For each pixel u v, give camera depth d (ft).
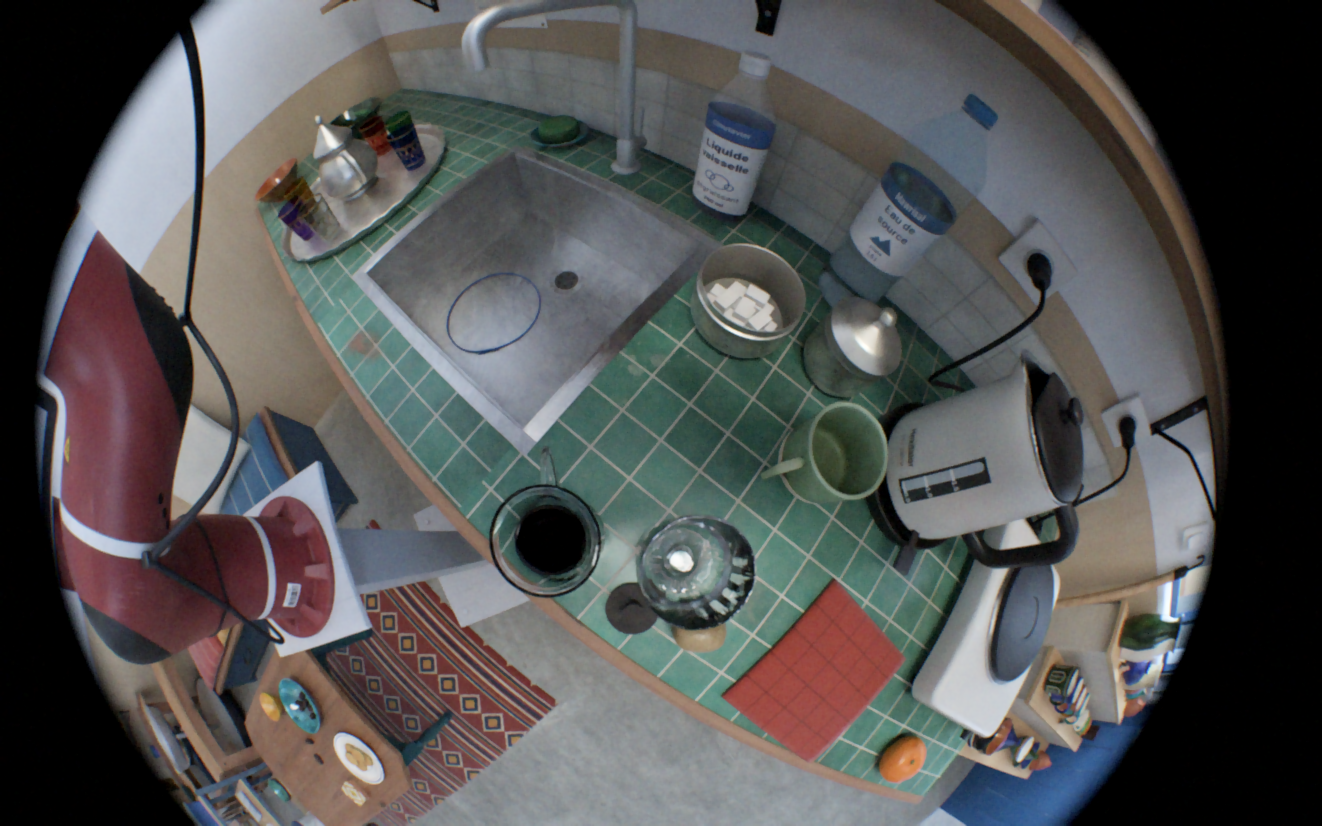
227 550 0.663
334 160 1.253
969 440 0.729
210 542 0.594
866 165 1.012
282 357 3.096
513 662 3.450
